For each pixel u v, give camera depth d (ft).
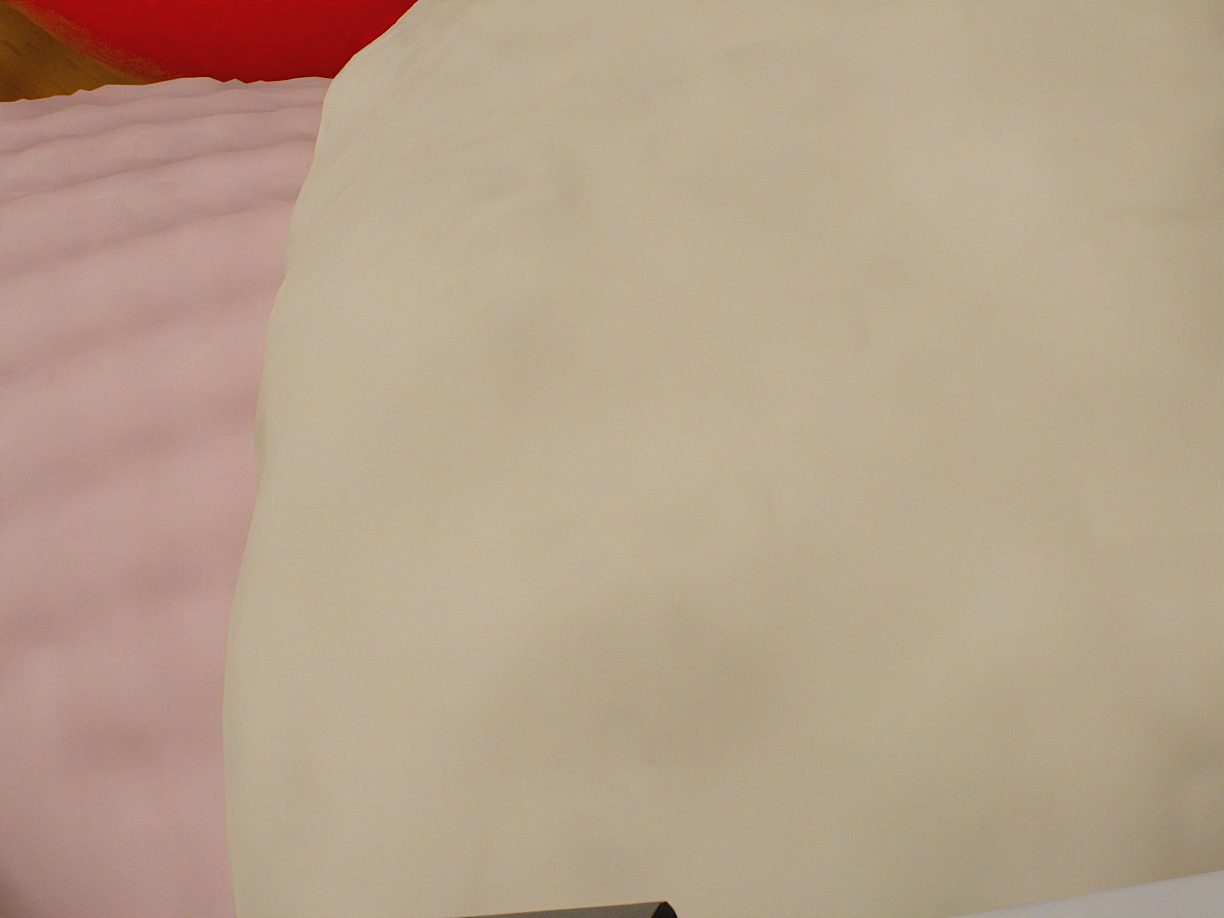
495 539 0.301
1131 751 0.275
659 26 0.338
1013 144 0.304
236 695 0.320
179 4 0.584
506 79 0.342
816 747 0.286
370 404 0.314
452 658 0.297
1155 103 0.305
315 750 0.308
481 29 0.352
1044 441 0.288
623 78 0.333
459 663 0.296
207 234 0.384
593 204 0.314
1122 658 0.276
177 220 0.391
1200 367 0.285
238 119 0.417
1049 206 0.297
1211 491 0.283
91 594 0.367
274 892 0.315
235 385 0.365
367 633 0.308
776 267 0.302
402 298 0.315
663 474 0.299
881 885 0.281
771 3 0.334
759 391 0.299
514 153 0.326
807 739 0.286
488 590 0.296
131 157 0.412
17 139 0.435
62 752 0.366
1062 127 0.304
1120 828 0.275
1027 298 0.293
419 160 0.334
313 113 0.414
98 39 0.618
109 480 0.369
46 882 0.368
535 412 0.307
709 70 0.328
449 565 0.303
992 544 0.285
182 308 0.377
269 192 0.392
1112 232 0.292
